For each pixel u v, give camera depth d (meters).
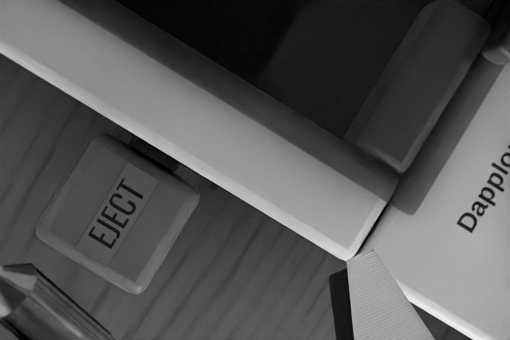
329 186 0.229
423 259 0.232
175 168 0.243
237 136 0.227
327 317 0.289
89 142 0.240
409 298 0.233
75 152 0.281
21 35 0.222
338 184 0.229
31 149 0.280
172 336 0.286
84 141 0.281
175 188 0.241
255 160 0.228
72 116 0.281
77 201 0.239
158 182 0.241
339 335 0.081
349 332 0.081
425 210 0.231
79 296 0.283
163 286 0.285
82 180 0.239
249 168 0.228
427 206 0.231
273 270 0.287
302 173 0.229
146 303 0.285
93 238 0.240
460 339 0.293
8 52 0.223
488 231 0.233
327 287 0.289
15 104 0.279
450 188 0.232
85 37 0.223
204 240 0.285
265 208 0.229
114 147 0.240
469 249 0.233
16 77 0.279
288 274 0.288
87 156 0.240
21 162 0.280
